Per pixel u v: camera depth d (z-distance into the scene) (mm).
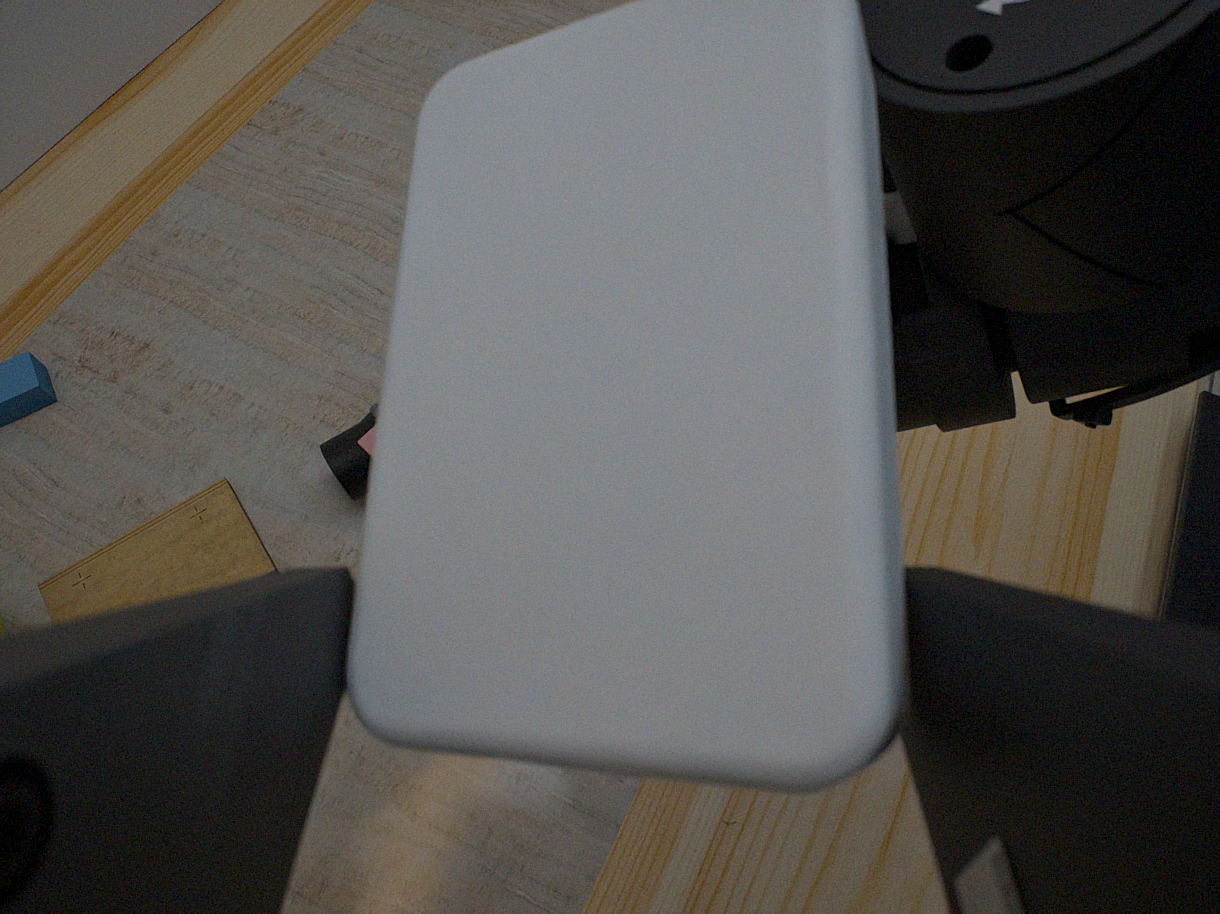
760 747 68
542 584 82
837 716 66
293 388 561
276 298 598
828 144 81
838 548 70
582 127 97
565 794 439
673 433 80
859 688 66
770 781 68
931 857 425
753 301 80
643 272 87
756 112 86
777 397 76
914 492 526
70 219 637
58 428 545
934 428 549
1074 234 125
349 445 487
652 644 75
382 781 441
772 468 74
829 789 441
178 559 491
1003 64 107
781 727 68
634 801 438
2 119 627
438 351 98
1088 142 107
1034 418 553
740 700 70
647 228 88
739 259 82
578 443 85
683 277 84
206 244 623
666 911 413
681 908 414
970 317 172
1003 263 139
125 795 51
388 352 102
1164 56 96
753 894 417
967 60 116
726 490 76
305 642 81
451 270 100
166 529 501
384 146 674
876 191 91
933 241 150
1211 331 169
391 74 718
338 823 431
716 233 84
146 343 579
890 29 121
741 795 440
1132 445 543
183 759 58
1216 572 462
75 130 686
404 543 92
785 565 71
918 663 81
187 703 59
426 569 90
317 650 85
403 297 103
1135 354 166
